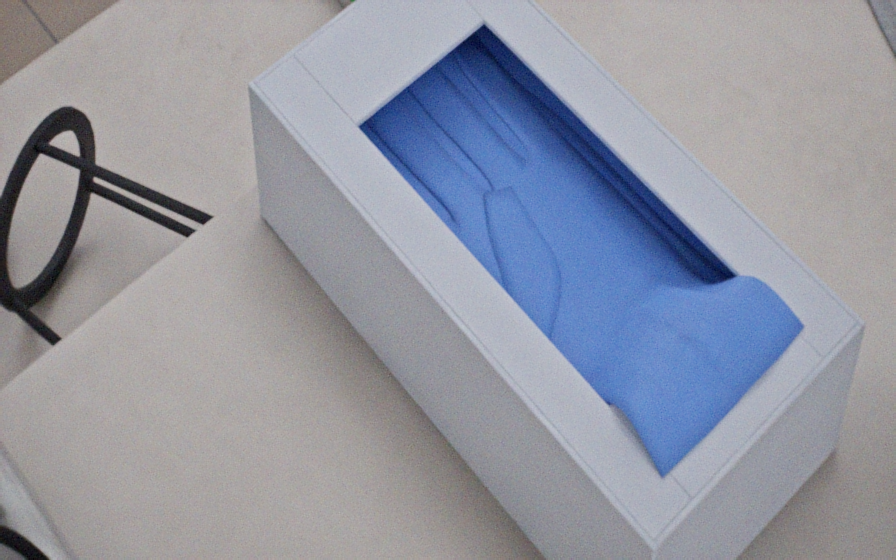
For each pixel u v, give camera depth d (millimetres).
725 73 794
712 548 626
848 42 805
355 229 671
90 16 2768
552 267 674
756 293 632
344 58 706
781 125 776
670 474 597
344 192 666
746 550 657
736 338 623
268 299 722
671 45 804
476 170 704
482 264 675
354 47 709
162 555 655
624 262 675
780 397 614
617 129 684
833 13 816
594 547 616
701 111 781
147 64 1439
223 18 1469
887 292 725
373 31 714
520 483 644
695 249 682
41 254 1328
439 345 652
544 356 624
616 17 814
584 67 703
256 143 717
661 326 631
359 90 696
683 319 630
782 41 805
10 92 1422
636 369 619
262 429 687
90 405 693
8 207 1204
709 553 626
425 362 669
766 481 635
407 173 703
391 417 690
